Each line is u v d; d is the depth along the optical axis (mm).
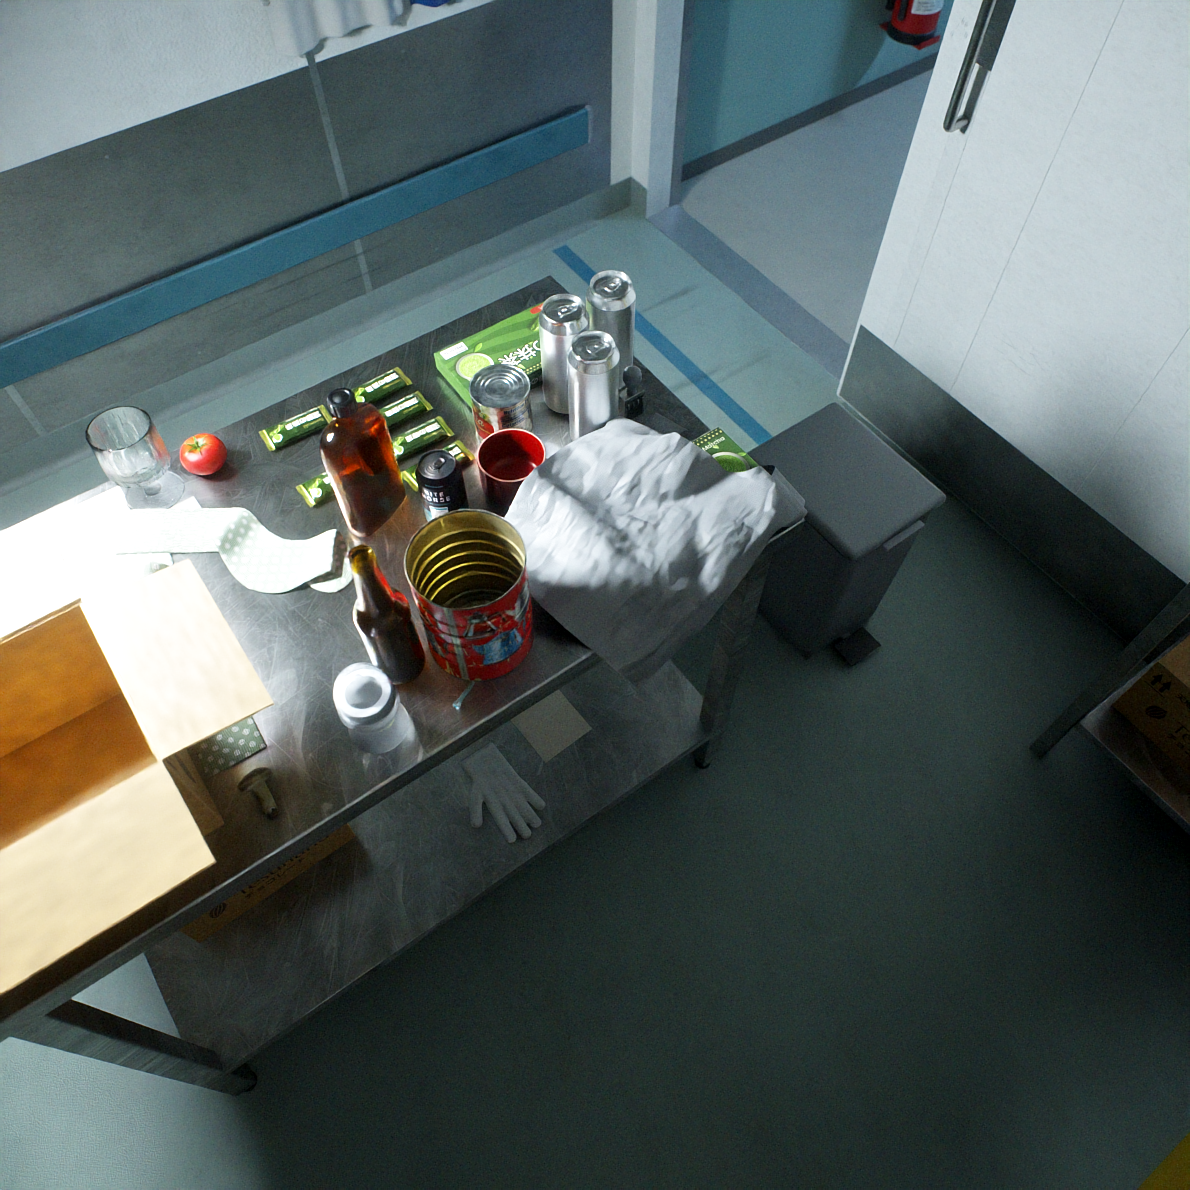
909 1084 1640
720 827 1885
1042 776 1943
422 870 1639
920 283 2071
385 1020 1694
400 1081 1642
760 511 1185
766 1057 1662
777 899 1809
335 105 2165
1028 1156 1582
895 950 1759
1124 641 2115
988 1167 1574
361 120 2228
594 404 1214
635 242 2860
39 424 2283
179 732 891
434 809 1698
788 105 3068
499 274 2781
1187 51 1412
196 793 951
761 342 2628
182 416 2478
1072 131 1618
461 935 1773
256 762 1055
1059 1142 1593
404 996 1716
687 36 2522
